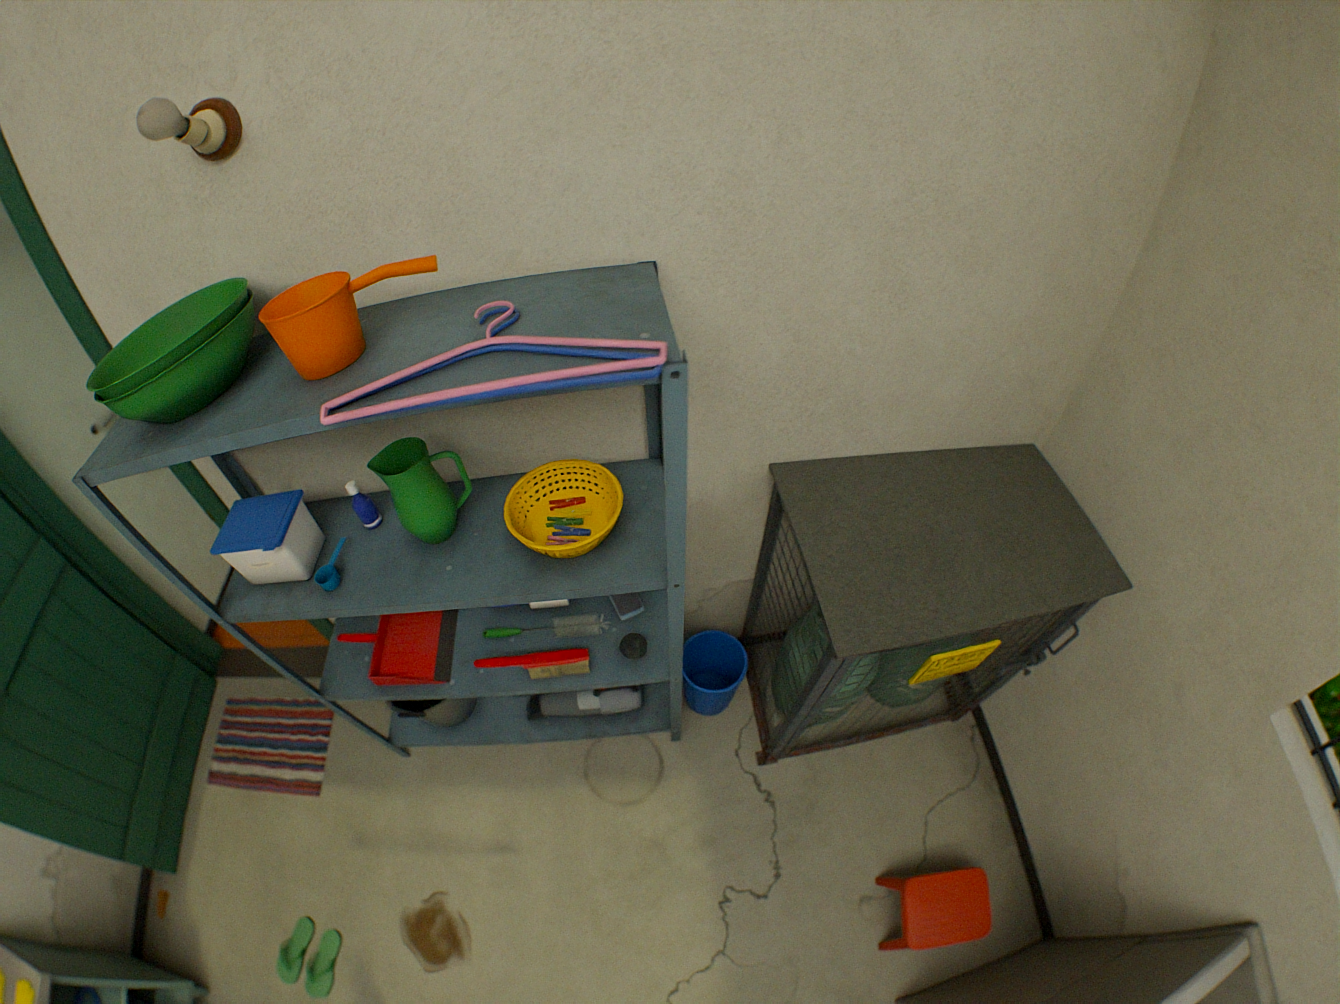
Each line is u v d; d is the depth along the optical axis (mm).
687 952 1178
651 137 605
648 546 917
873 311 855
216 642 1810
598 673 1206
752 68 533
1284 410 470
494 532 953
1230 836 527
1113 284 791
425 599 857
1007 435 1138
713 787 1514
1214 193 493
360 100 495
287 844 1338
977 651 1012
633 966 1155
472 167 605
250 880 1230
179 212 527
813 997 1055
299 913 1185
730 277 791
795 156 636
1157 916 652
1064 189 644
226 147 470
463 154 588
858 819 1403
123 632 1261
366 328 665
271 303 539
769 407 1015
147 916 1043
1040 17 419
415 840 1396
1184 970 421
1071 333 896
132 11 270
